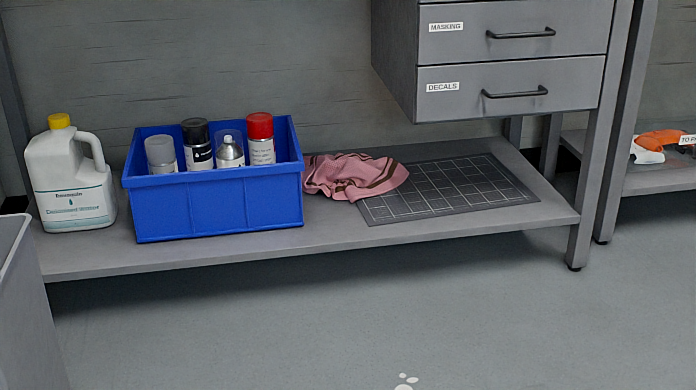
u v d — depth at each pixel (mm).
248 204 1517
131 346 1458
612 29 1379
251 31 1779
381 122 1976
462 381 1353
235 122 1713
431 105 1386
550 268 1700
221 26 1758
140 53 1752
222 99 1854
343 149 1996
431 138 2032
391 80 1578
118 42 1727
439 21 1303
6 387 966
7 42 1635
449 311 1553
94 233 1555
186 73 1800
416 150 1939
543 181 1757
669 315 1524
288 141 1761
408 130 2005
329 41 1831
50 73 1732
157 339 1478
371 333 1489
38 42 1689
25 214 1135
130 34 1724
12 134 1711
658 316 1522
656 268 1691
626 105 1590
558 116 1986
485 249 1782
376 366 1396
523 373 1369
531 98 1421
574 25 1358
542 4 1324
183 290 1638
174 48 1762
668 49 2035
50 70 1728
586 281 1647
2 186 1848
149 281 1673
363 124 1969
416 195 1692
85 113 1800
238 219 1531
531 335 1473
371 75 1901
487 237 1835
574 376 1358
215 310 1568
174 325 1520
